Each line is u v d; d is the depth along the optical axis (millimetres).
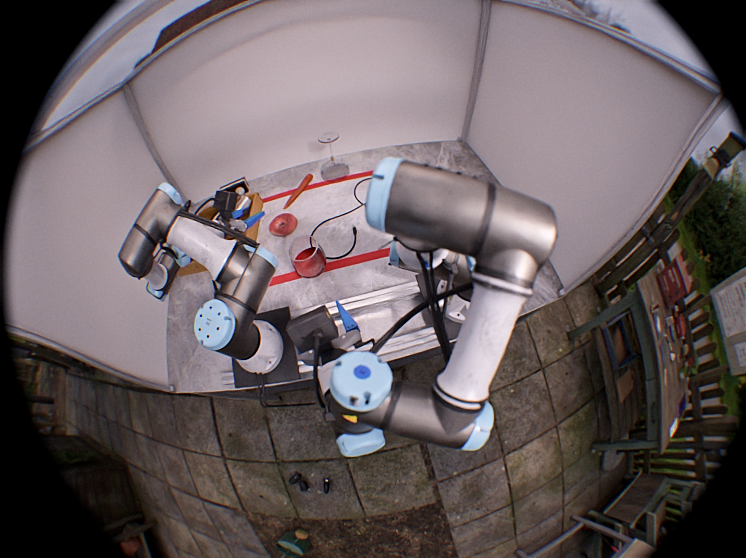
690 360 386
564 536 440
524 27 310
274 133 719
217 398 1242
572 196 510
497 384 1321
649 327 645
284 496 959
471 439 204
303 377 532
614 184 349
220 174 767
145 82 230
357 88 661
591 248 489
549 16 195
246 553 532
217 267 370
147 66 183
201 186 767
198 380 504
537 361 1369
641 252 1014
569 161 473
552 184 573
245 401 1256
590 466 887
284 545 606
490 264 200
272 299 623
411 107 778
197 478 876
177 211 311
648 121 155
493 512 881
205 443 1062
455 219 190
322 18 379
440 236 204
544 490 894
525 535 675
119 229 361
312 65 536
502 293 195
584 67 241
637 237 1047
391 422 217
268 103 605
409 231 212
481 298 210
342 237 712
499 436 1166
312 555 680
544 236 175
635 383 938
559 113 426
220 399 1242
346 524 887
